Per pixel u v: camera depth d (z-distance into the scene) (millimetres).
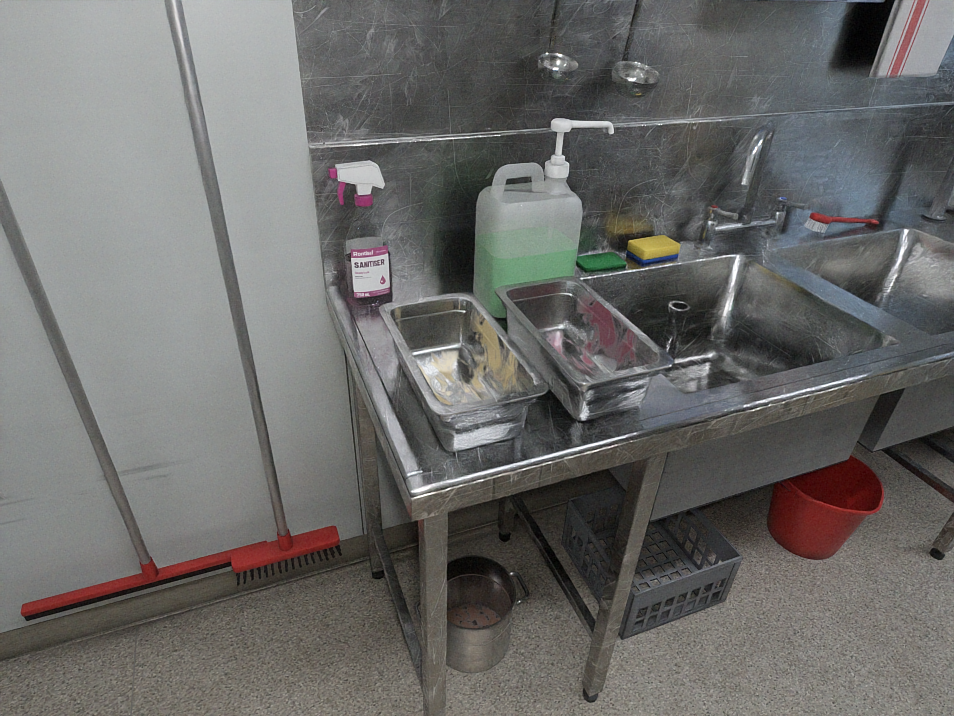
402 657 1575
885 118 1637
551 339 1167
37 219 1064
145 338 1242
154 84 1023
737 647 1625
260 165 1150
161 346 1263
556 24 1172
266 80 1080
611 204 1460
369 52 1115
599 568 1676
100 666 1532
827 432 1272
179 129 1071
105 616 1583
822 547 1827
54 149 1020
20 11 915
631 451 945
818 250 1647
